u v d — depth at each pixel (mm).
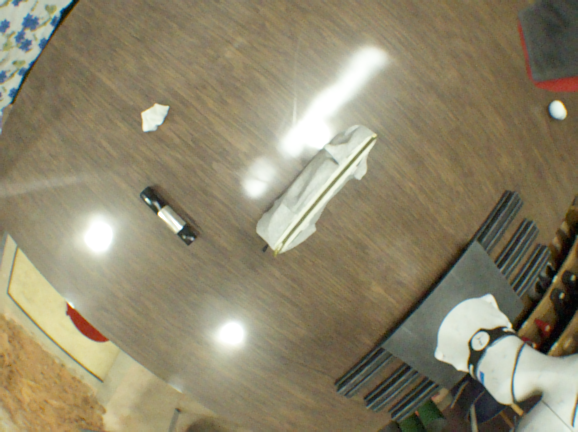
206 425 1462
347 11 473
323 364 598
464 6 477
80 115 471
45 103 456
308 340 584
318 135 513
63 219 504
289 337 579
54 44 432
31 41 379
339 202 537
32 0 309
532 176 557
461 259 526
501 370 360
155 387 1391
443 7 477
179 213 521
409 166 533
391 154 527
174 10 450
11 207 487
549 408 235
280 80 492
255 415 617
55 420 1425
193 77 479
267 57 482
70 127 473
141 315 552
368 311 581
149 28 453
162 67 471
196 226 527
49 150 476
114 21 441
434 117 520
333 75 496
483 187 552
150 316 553
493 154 541
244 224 532
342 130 514
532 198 567
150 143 495
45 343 1308
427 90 509
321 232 544
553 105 497
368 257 559
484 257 530
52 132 470
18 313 1262
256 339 576
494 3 476
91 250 521
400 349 552
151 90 477
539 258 556
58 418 1416
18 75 419
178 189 513
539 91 521
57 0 376
